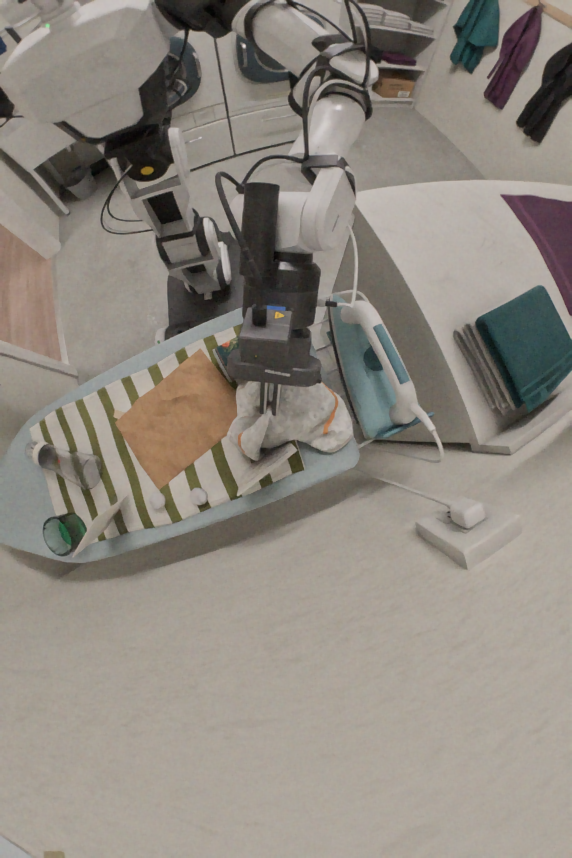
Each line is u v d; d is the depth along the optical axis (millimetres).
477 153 1458
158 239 726
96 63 155
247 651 234
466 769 50
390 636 189
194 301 1287
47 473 524
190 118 1110
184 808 56
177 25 155
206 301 1287
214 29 184
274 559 466
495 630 138
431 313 529
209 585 439
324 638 221
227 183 1533
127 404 535
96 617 395
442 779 51
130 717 146
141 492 522
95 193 1550
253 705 155
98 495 521
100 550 513
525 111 795
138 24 119
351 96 228
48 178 1386
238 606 338
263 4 122
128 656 256
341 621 238
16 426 873
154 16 121
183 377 533
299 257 286
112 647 282
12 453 528
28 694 157
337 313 517
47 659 247
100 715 145
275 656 215
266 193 223
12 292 1492
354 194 271
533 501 260
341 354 525
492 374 471
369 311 422
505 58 543
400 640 179
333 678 165
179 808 55
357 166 1546
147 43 160
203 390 535
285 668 194
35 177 1072
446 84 1153
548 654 90
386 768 72
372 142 1574
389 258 547
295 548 481
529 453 381
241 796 68
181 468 523
